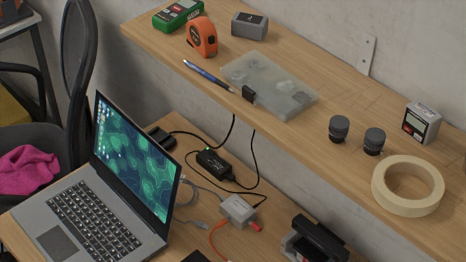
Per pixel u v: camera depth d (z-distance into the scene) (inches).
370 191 39.29
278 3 51.41
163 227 58.31
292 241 58.05
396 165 39.91
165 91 73.95
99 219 60.90
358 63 47.40
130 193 61.15
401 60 44.55
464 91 41.76
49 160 81.12
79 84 63.87
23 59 107.57
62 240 58.97
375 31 45.05
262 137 63.04
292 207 62.91
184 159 67.51
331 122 41.50
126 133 58.93
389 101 45.39
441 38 41.08
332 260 57.65
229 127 66.94
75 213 61.30
